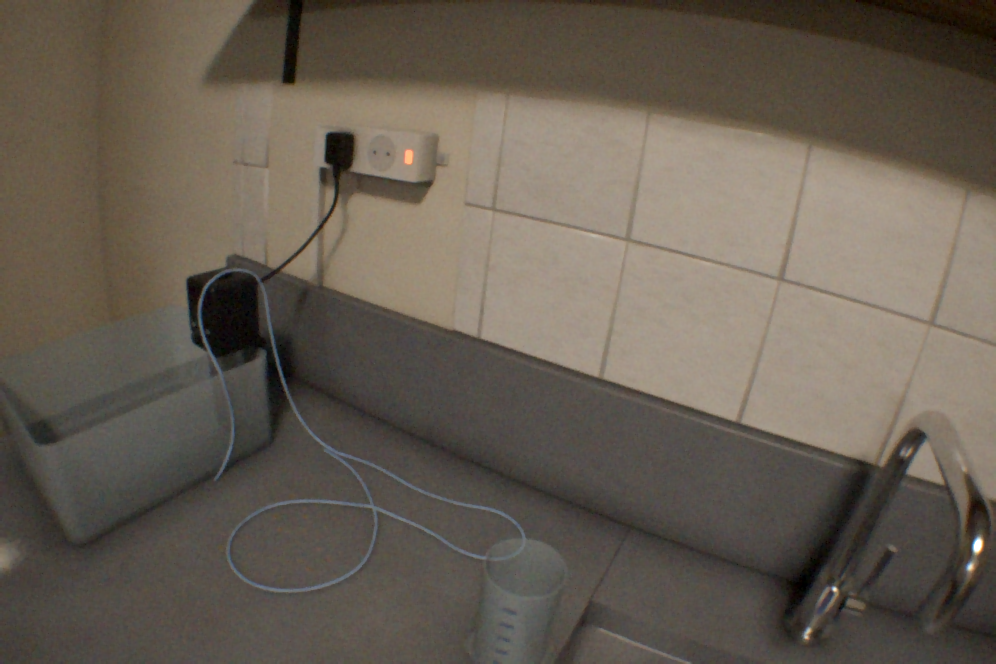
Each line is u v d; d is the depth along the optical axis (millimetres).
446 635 432
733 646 439
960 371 405
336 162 616
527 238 584
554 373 594
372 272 708
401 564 505
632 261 537
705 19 443
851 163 415
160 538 463
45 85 882
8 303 938
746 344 503
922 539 438
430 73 591
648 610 481
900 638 430
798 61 416
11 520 410
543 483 640
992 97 337
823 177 430
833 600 419
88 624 342
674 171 494
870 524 396
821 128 424
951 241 386
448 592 480
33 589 349
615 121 506
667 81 477
